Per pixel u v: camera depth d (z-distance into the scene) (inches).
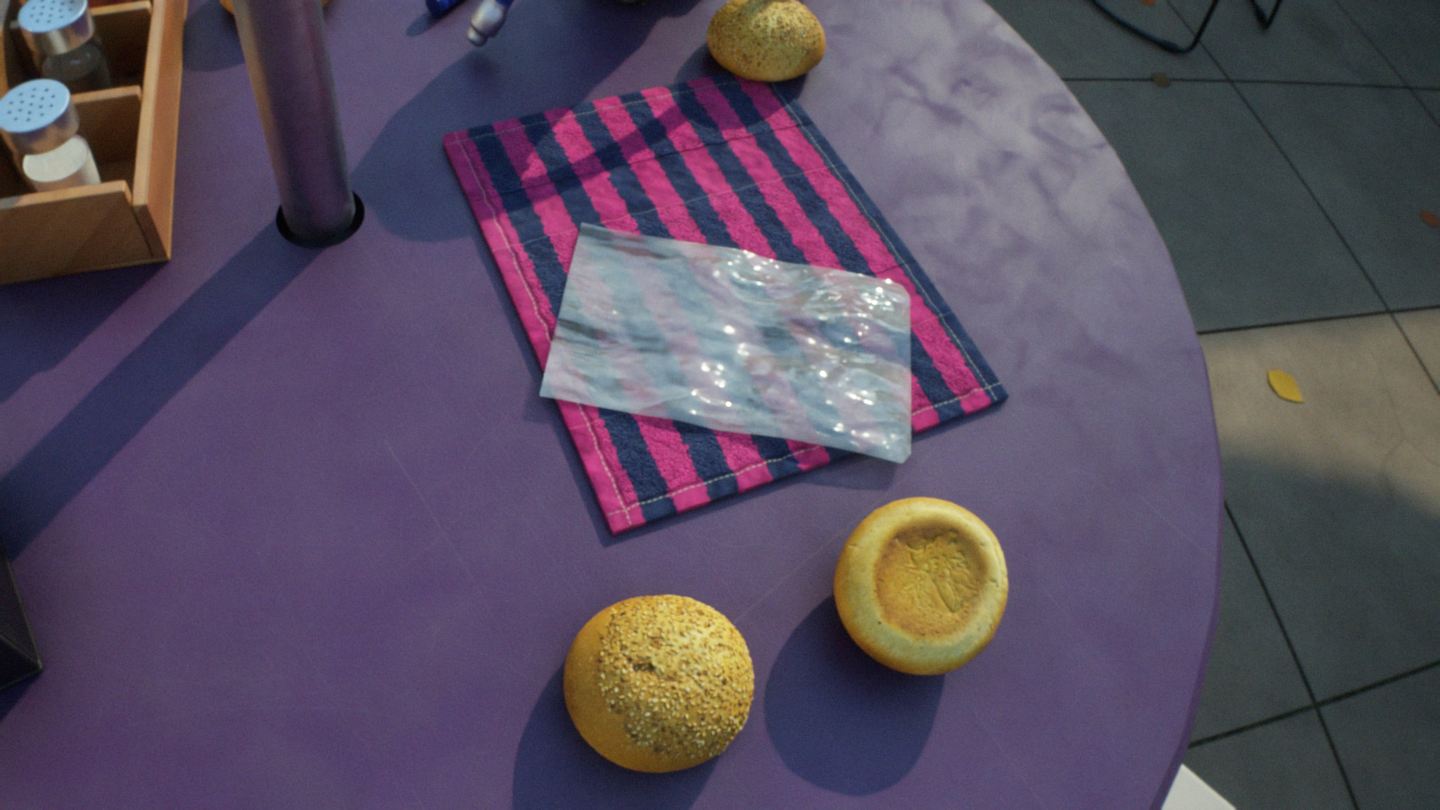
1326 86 73.52
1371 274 62.53
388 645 15.94
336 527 16.90
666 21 24.17
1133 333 20.15
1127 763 15.55
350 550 16.71
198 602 16.08
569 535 17.09
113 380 18.09
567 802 14.88
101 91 19.23
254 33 15.45
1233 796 43.90
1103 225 21.70
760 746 15.46
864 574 15.56
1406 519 52.44
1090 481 18.24
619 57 23.35
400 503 17.20
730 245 20.33
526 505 17.32
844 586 15.67
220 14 23.51
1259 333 58.70
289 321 18.96
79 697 15.15
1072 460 18.45
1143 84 70.47
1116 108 68.60
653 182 21.09
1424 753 45.17
